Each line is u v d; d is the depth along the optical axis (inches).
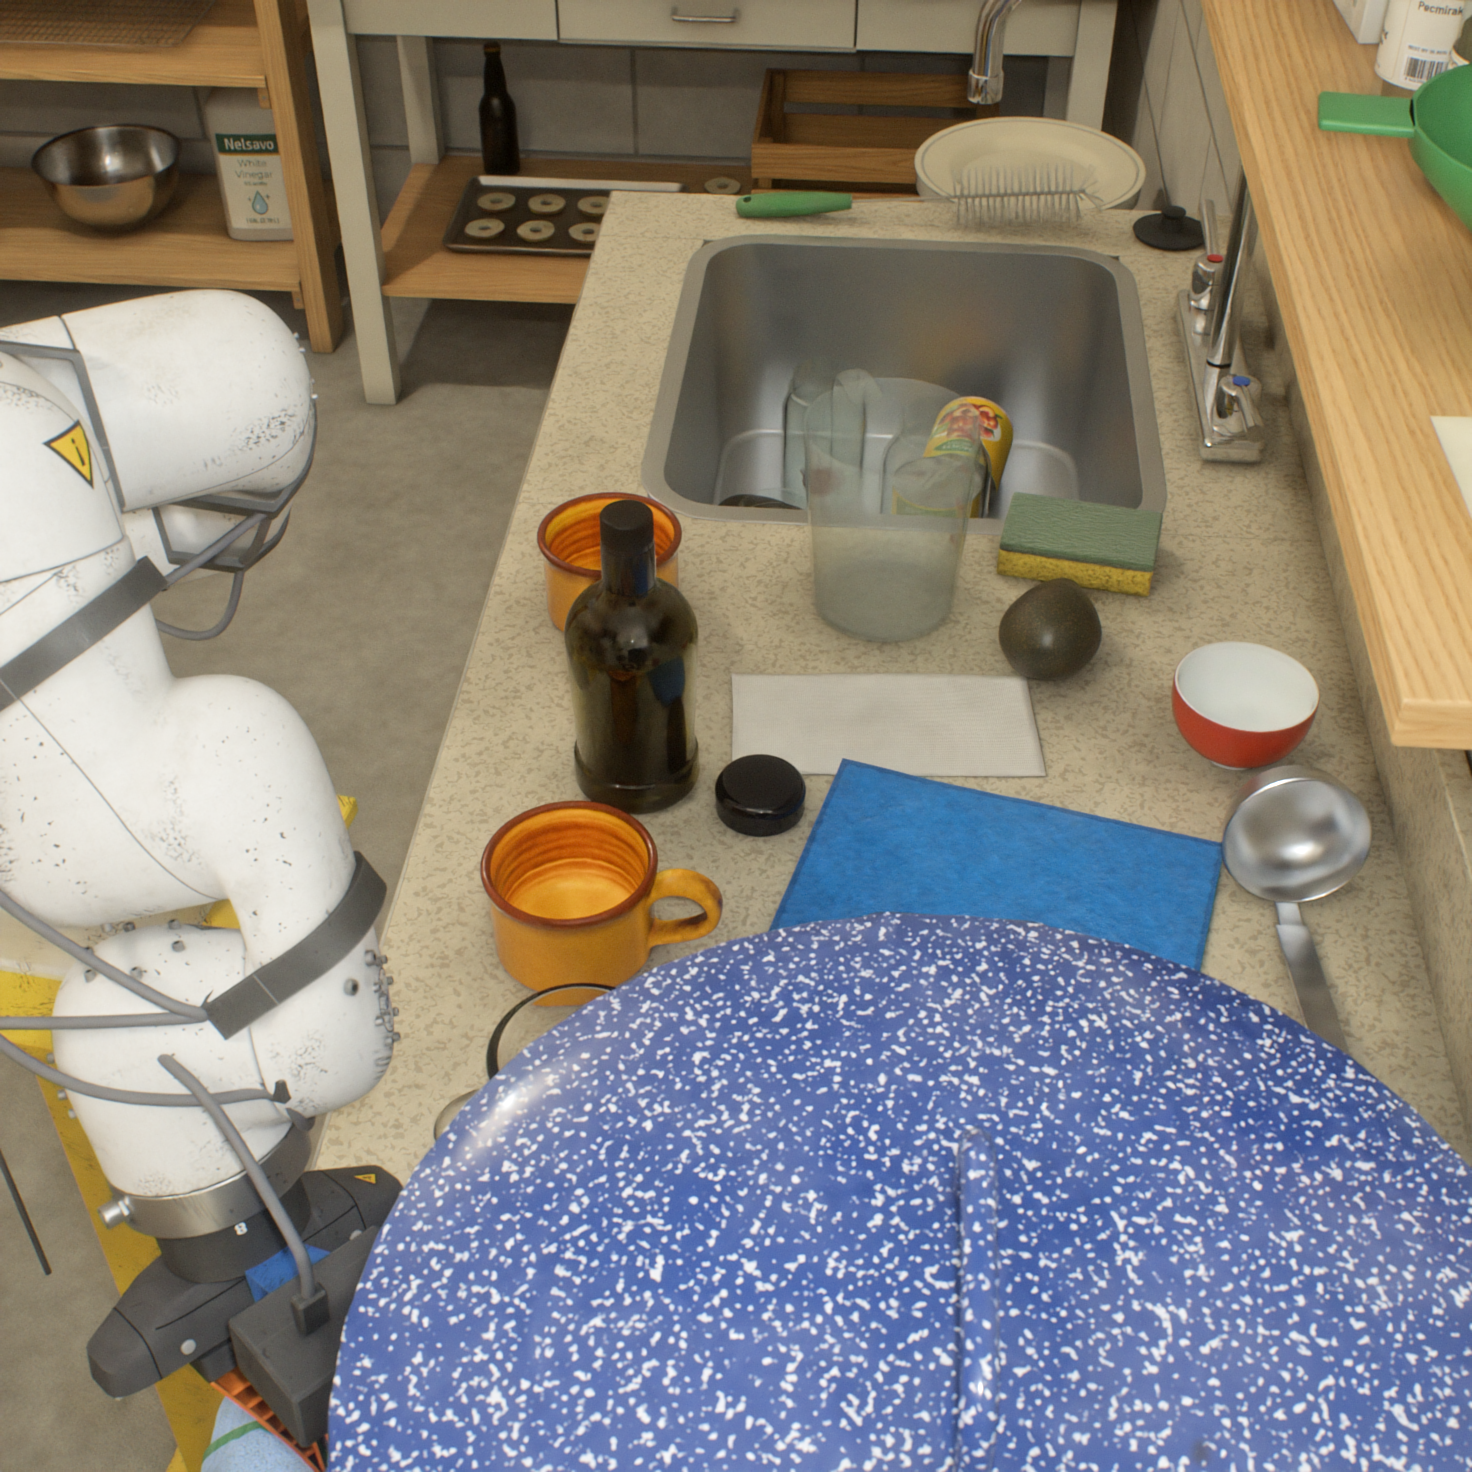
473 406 127.17
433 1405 19.74
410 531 116.37
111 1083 27.19
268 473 30.42
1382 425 26.58
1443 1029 41.39
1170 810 46.89
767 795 46.03
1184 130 91.93
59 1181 80.71
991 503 68.50
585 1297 20.39
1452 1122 39.77
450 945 43.61
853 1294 20.12
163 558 36.39
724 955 24.72
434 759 100.72
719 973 24.39
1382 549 24.36
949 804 46.94
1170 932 43.67
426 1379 19.99
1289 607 53.03
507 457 122.51
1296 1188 21.48
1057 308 69.86
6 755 25.65
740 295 70.46
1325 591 53.58
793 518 56.21
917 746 48.55
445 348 132.93
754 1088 22.49
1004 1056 22.82
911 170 117.61
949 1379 19.34
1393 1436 19.20
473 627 109.21
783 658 51.41
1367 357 27.97
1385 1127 22.51
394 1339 20.44
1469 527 24.72
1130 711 49.71
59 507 25.16
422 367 131.00
